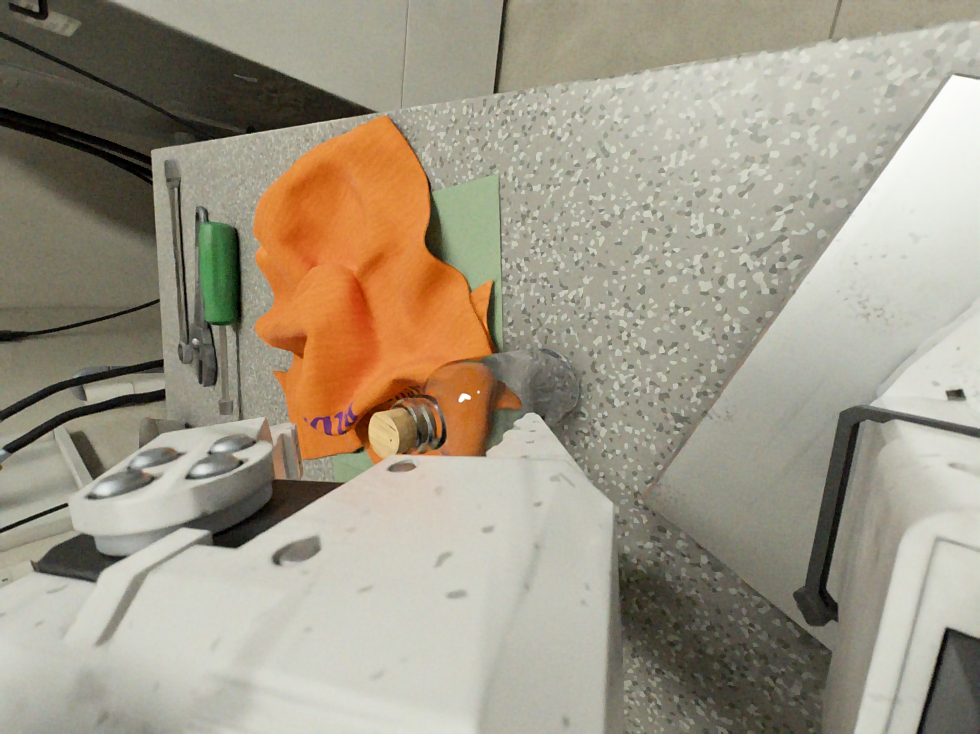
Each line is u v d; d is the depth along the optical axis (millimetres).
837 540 135
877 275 122
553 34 1151
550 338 208
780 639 160
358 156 262
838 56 133
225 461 54
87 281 2345
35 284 2194
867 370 126
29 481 851
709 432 155
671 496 166
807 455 137
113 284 2433
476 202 227
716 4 913
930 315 116
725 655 173
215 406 505
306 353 262
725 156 154
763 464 145
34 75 1037
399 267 256
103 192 2309
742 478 149
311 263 306
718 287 160
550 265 204
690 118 160
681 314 170
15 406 863
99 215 2319
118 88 677
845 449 88
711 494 156
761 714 167
